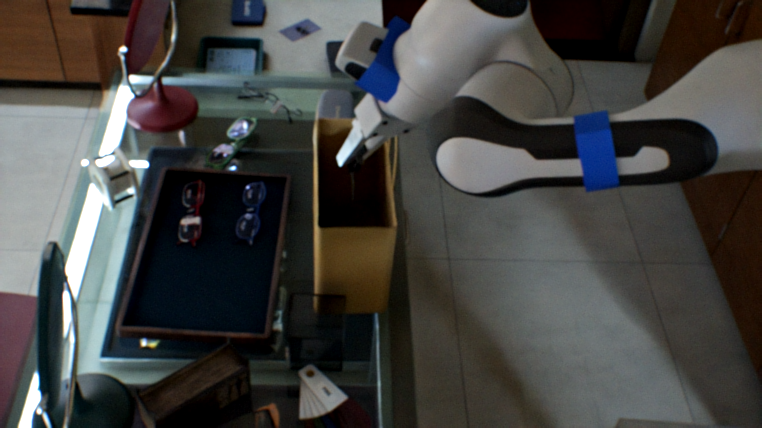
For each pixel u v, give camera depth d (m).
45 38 2.782
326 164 1.367
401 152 2.891
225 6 2.084
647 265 2.603
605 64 3.333
